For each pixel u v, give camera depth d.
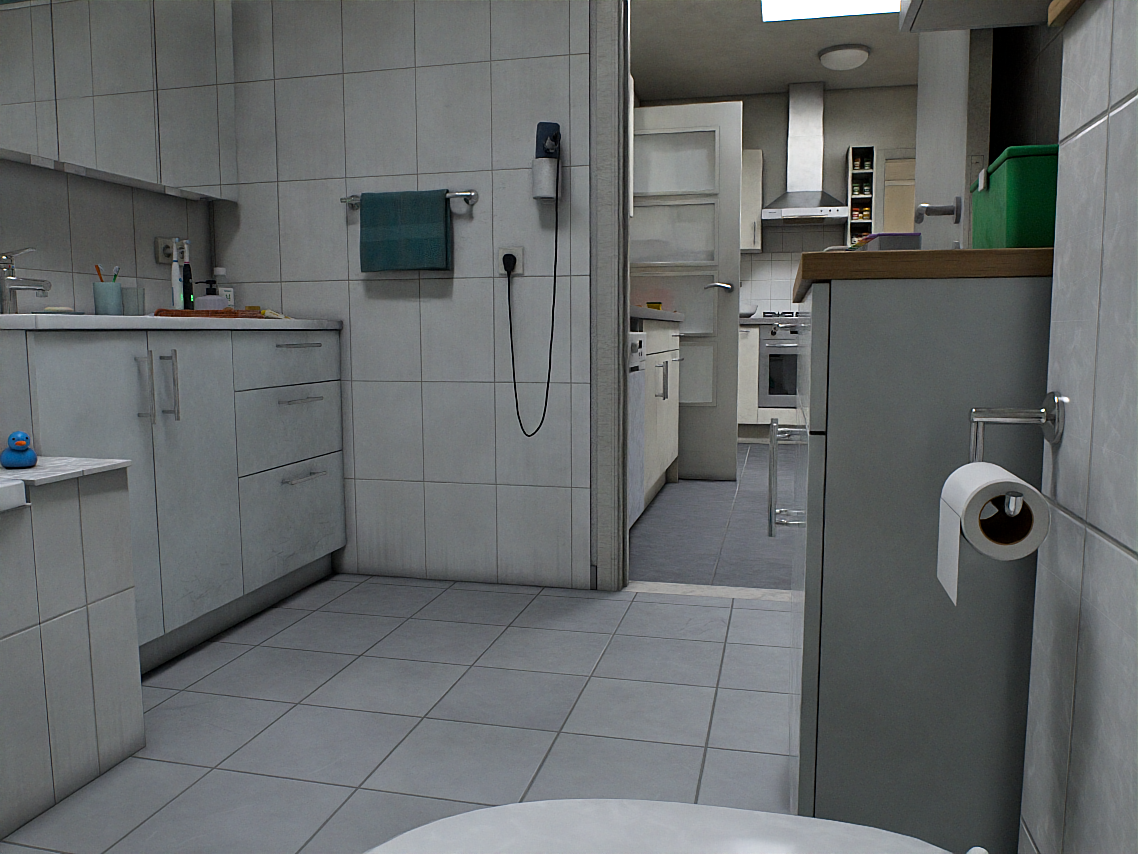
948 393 0.882
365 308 2.853
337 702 1.934
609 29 2.577
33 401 1.706
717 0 4.714
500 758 1.678
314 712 1.883
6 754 1.402
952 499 0.750
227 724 1.823
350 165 2.812
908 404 0.892
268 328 2.460
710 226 6.460
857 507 0.915
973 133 1.589
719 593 2.733
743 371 6.272
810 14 4.969
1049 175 0.869
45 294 2.045
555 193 2.587
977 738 0.911
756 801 1.518
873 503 0.910
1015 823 0.911
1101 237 0.687
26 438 1.544
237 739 1.755
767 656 2.201
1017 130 1.703
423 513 2.883
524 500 2.796
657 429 3.899
